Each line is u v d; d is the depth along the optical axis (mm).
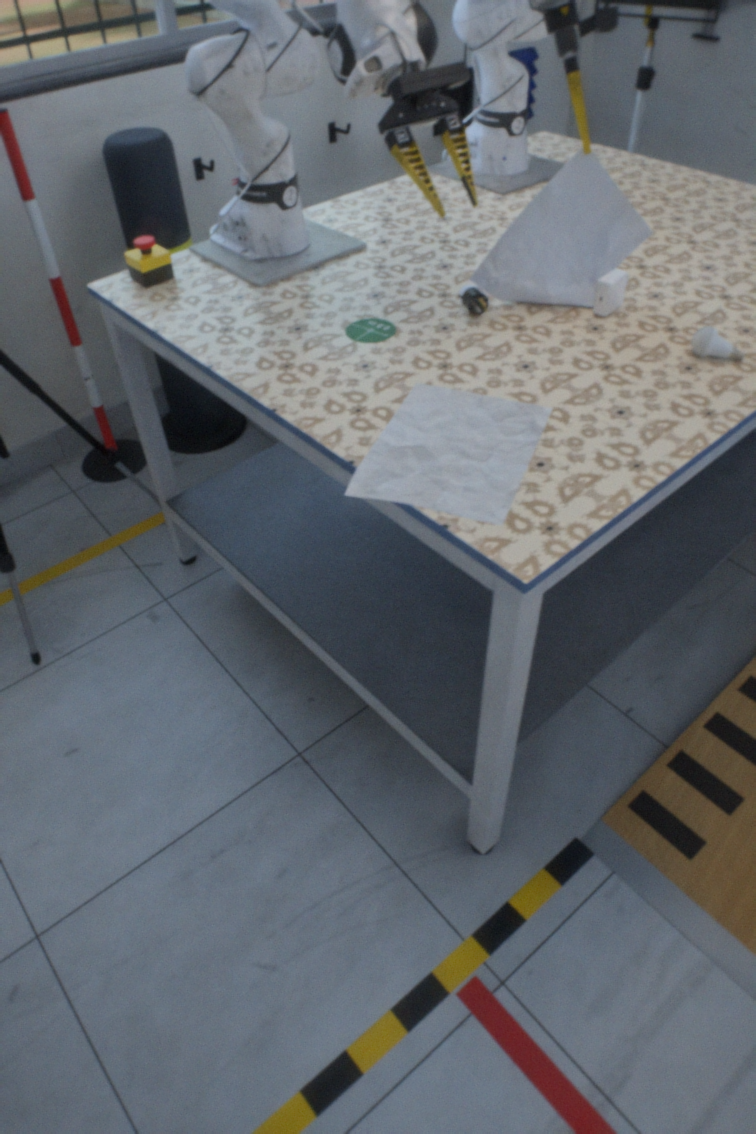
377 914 1357
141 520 2167
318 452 1112
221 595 1942
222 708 1693
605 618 1529
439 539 975
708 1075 1148
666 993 1239
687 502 1773
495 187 1771
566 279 1315
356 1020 1233
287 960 1305
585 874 1392
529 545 905
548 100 2921
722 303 1332
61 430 2346
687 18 1866
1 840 1483
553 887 1377
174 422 2404
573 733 1610
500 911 1351
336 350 1257
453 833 1462
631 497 960
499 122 1759
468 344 1254
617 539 1692
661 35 2686
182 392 2291
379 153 2560
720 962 1266
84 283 2155
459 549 951
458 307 1351
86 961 1313
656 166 1883
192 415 2350
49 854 1459
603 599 1566
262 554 1704
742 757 1485
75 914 1374
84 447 2432
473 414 1104
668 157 2906
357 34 1105
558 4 1073
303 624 1551
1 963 1313
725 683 1683
